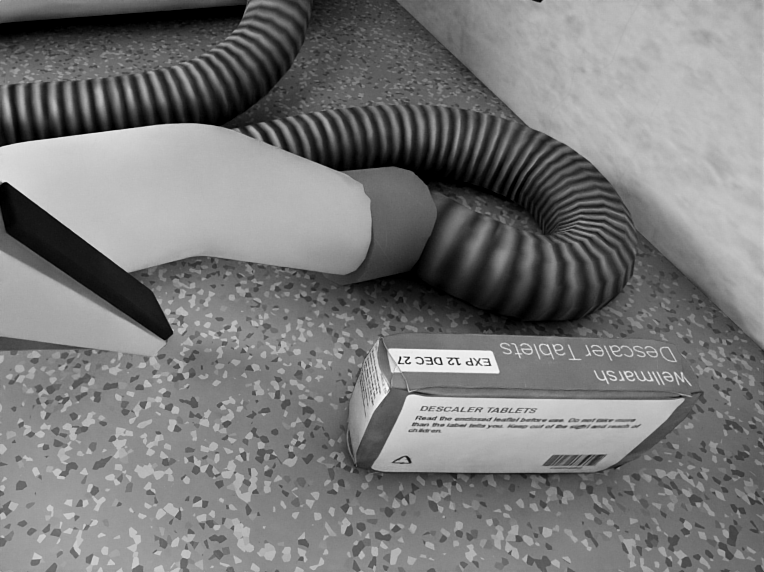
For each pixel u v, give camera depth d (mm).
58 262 82
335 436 194
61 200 139
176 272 235
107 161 147
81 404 194
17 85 258
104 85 262
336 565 168
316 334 221
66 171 142
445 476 188
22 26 353
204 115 272
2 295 75
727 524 186
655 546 179
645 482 193
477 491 186
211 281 234
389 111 268
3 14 321
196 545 168
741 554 180
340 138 257
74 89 258
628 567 174
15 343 169
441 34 385
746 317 240
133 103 261
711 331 239
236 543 169
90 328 87
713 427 209
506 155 264
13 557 162
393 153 265
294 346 216
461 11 364
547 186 254
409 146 265
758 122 223
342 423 197
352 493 182
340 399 203
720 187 240
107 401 195
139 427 190
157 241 154
